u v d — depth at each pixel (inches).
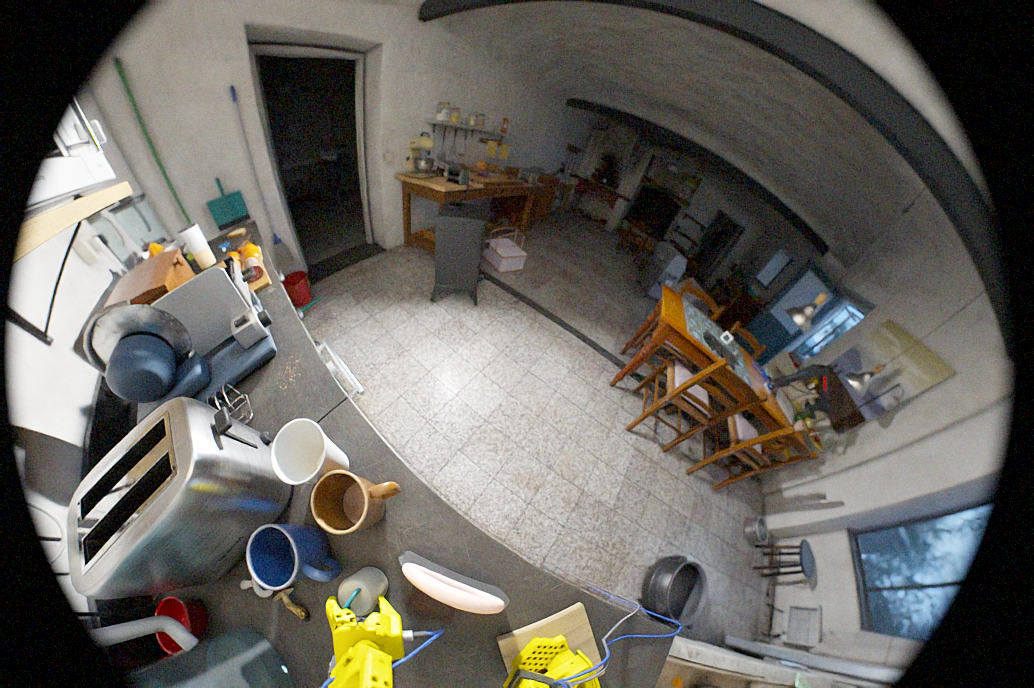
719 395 36.61
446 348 62.28
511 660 5.90
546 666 5.50
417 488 11.96
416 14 22.54
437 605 7.74
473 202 111.60
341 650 2.75
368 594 5.82
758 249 130.79
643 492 47.38
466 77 51.21
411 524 10.48
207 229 23.95
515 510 40.55
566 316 84.24
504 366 63.14
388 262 81.85
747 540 38.43
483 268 92.14
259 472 6.68
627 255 158.92
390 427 45.08
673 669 7.02
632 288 118.98
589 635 7.15
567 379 65.43
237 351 11.51
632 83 58.83
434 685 4.44
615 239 180.68
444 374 57.09
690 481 51.10
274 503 7.11
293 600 5.14
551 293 91.72
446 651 5.99
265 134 26.57
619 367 74.07
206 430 4.62
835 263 47.02
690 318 48.11
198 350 8.79
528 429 53.08
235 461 5.42
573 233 154.41
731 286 137.48
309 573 5.16
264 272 18.51
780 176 50.15
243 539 5.09
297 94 61.63
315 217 100.50
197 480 3.26
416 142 54.71
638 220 198.67
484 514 38.80
